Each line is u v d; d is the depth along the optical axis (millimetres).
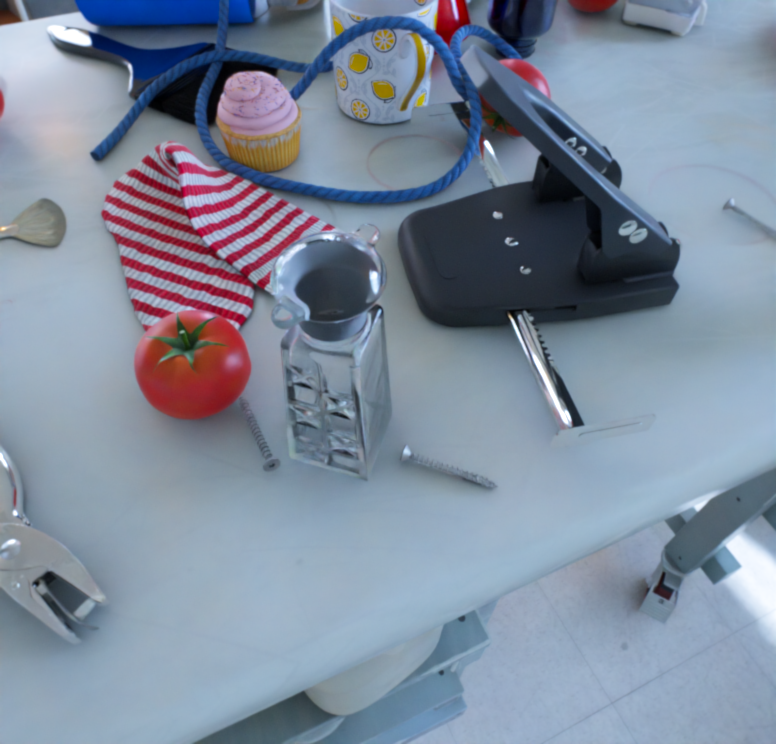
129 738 251
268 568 288
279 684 268
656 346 368
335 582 284
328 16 626
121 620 274
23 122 511
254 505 307
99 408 342
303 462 322
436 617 290
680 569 1230
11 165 476
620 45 589
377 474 317
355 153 485
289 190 450
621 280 375
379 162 478
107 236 427
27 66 566
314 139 497
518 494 311
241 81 442
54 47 588
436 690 823
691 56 577
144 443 328
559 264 384
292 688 277
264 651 267
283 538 297
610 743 1167
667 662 1252
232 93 436
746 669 1244
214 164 477
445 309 364
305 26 613
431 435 331
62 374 356
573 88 543
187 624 273
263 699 270
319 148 489
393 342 370
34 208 442
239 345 321
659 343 370
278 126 445
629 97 534
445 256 387
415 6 497
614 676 1236
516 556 295
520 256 388
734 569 1170
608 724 1186
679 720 1190
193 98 514
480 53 306
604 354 365
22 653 266
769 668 1245
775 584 1346
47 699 255
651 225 338
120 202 440
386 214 441
